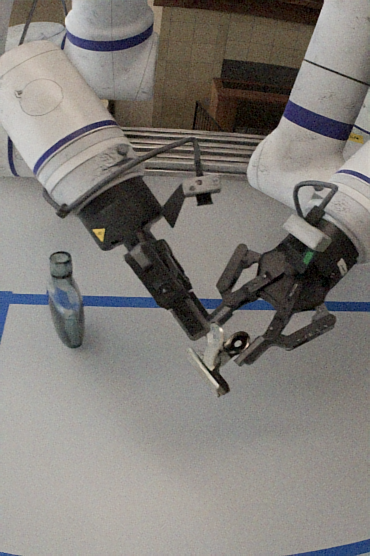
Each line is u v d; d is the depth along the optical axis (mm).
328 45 509
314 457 570
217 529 492
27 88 400
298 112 575
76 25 677
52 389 603
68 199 424
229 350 478
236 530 493
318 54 525
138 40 715
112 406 596
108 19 652
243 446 574
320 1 1489
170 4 1588
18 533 455
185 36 1739
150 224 462
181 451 562
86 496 505
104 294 731
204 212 904
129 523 487
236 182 992
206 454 562
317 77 538
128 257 397
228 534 488
